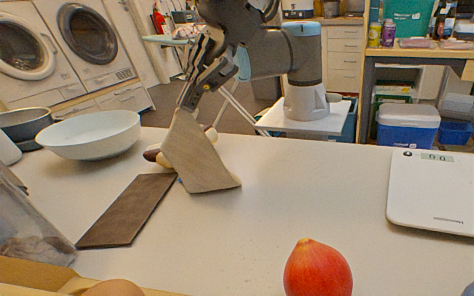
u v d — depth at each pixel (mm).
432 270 308
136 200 407
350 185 443
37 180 464
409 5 1516
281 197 419
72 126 539
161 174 464
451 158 476
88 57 2327
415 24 1572
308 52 560
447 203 377
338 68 3023
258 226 368
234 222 375
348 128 1678
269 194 426
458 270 307
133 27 3493
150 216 387
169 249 337
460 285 292
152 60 3809
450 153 492
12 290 142
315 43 559
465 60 1317
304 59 564
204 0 321
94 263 321
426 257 323
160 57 3838
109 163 508
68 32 2135
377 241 344
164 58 3925
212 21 332
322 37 2846
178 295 237
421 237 349
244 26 339
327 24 2757
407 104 1787
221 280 300
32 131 559
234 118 2903
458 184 413
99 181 460
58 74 2169
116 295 198
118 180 462
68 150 453
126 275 307
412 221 348
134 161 513
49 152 545
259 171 480
